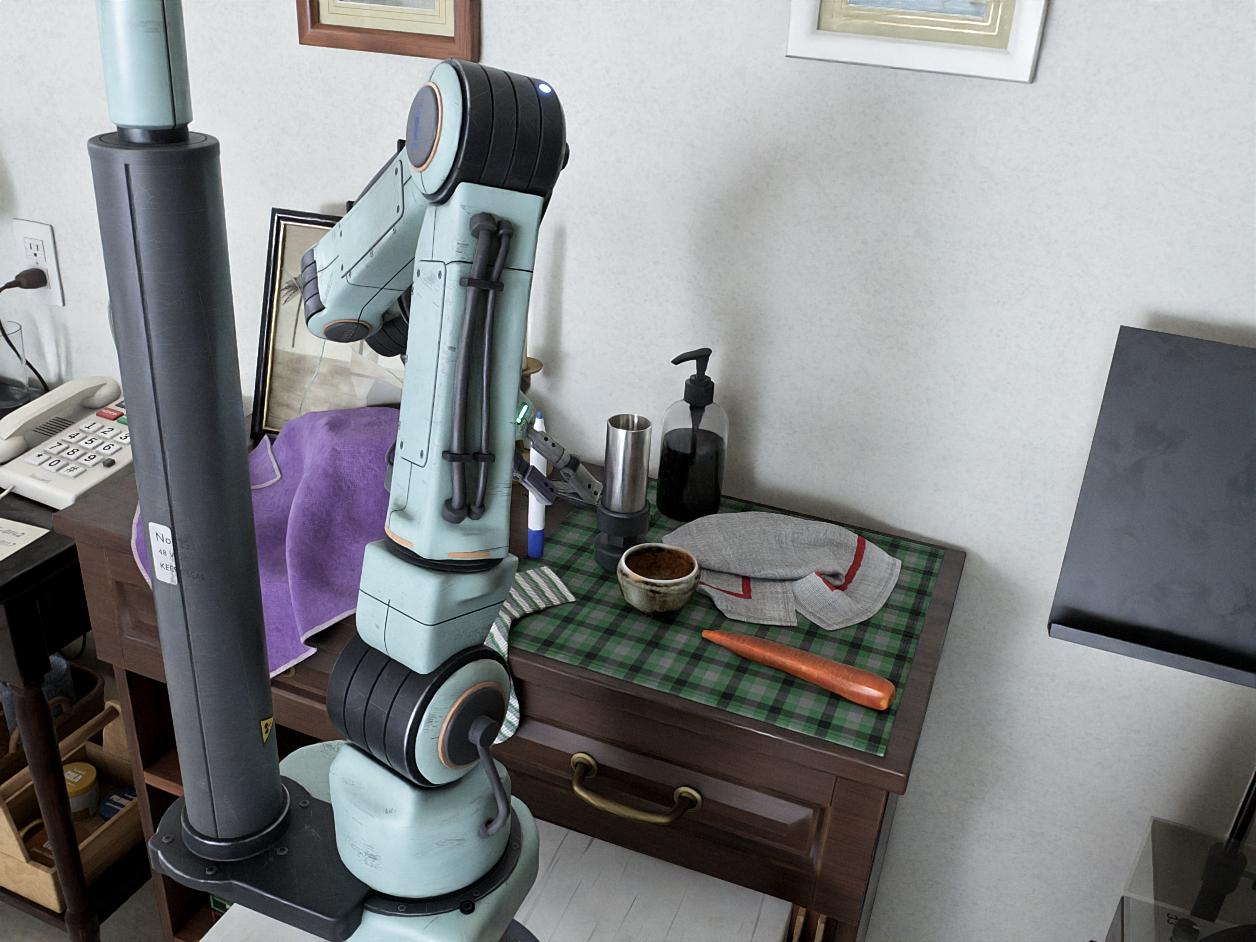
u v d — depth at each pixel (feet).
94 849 4.597
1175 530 2.923
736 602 3.270
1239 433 2.859
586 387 4.074
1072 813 4.002
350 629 3.242
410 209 1.861
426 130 1.659
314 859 1.975
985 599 3.802
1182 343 2.893
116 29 1.385
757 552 3.458
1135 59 3.000
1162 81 2.996
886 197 3.401
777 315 3.685
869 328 3.584
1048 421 3.481
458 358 1.688
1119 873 4.026
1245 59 2.902
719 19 3.379
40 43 4.410
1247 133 2.967
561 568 3.417
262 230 4.354
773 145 3.469
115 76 1.413
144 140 1.452
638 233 3.758
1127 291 3.243
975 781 4.105
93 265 4.775
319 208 4.210
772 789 2.881
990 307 3.412
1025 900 4.231
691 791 2.977
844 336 3.626
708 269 3.714
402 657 1.795
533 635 3.077
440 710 1.779
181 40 1.436
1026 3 2.984
